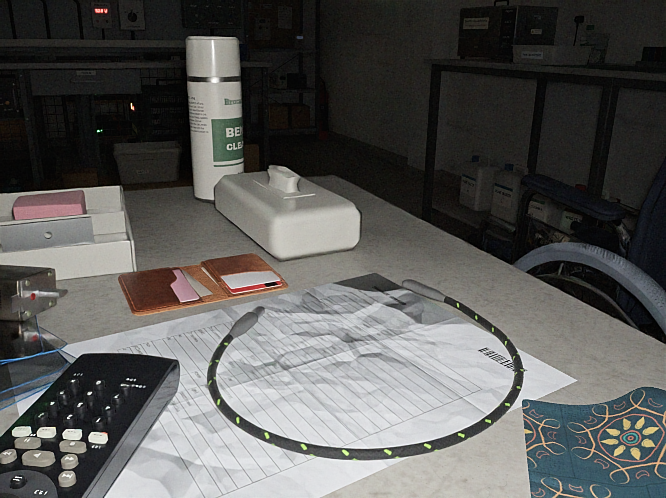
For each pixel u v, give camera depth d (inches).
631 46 105.77
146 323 16.94
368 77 207.19
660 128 105.80
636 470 11.11
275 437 11.79
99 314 17.45
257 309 17.16
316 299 18.66
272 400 13.39
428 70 161.67
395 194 157.16
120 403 11.38
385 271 21.05
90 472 9.61
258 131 226.52
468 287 19.78
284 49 220.67
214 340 16.02
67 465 9.62
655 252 44.61
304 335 16.37
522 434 12.36
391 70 191.87
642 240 43.61
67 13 127.68
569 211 99.07
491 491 10.77
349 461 11.48
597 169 82.96
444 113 166.58
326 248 22.04
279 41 236.80
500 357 15.37
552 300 18.86
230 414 12.52
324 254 22.54
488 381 14.27
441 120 166.91
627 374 14.67
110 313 17.52
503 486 10.89
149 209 28.24
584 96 120.77
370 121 209.78
